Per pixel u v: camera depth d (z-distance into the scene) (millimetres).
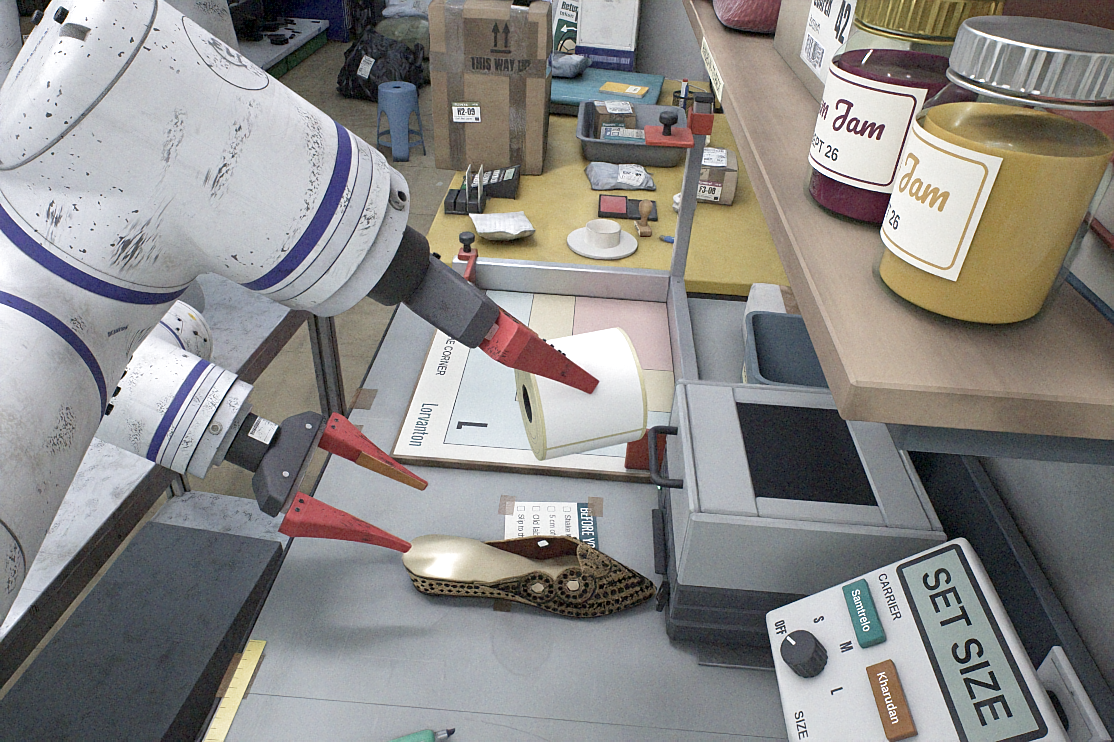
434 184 3971
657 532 847
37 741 1285
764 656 765
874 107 358
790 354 1046
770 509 687
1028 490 800
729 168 1954
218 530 1811
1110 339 312
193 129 333
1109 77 258
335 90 5226
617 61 2845
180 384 668
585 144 2181
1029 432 287
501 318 462
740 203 2028
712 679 746
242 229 364
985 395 279
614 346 572
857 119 366
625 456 958
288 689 717
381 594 809
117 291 365
